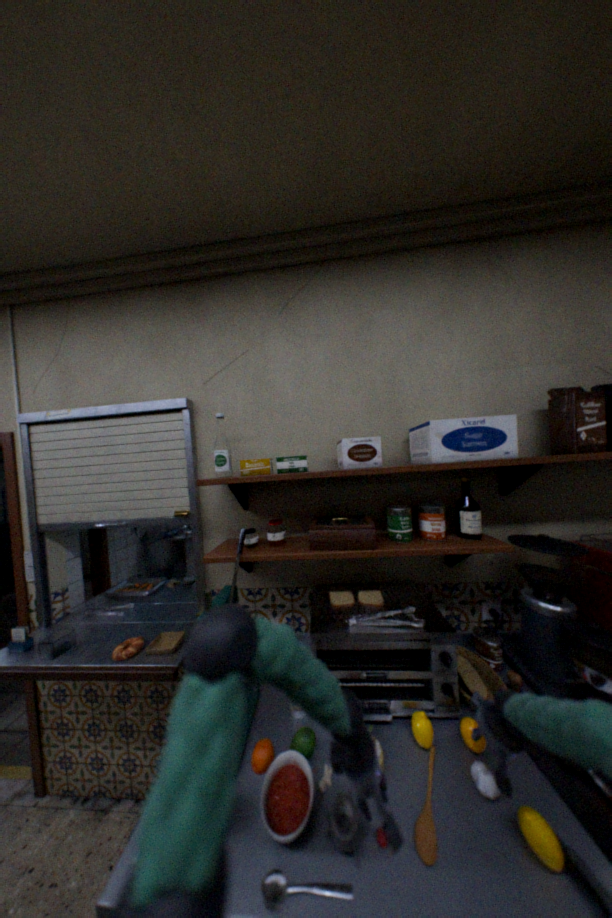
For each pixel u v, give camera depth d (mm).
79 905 823
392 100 599
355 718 380
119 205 786
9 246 895
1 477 3644
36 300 1059
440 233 892
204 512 1026
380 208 850
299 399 981
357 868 432
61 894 847
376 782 392
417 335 936
